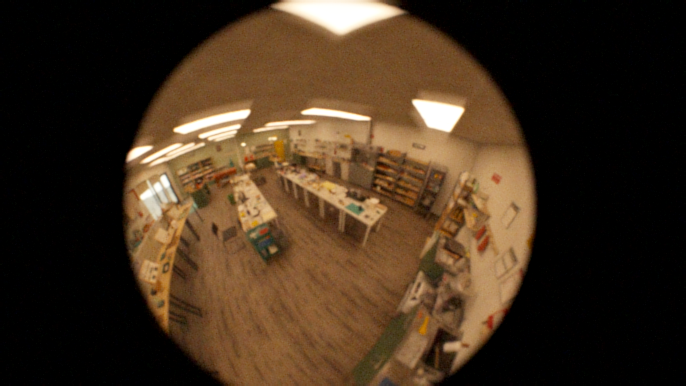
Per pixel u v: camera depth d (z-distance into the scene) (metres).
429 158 3.047
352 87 0.891
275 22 0.125
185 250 2.061
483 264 0.736
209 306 1.219
